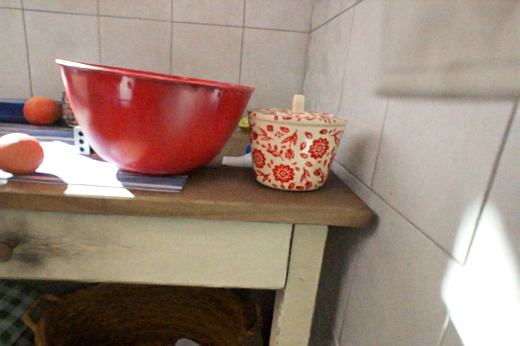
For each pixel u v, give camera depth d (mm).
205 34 934
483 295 253
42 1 891
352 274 514
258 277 470
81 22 911
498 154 249
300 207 414
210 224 442
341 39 647
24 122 841
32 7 894
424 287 328
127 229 439
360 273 484
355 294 496
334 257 604
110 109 387
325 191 477
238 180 499
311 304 506
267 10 922
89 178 452
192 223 440
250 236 450
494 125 253
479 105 270
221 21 926
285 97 996
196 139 431
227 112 438
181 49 943
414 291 344
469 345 264
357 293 489
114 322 944
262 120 437
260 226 446
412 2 112
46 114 776
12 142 414
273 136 434
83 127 437
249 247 455
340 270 568
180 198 409
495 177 249
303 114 451
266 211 413
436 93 110
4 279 1141
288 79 981
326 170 468
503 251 237
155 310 977
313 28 899
